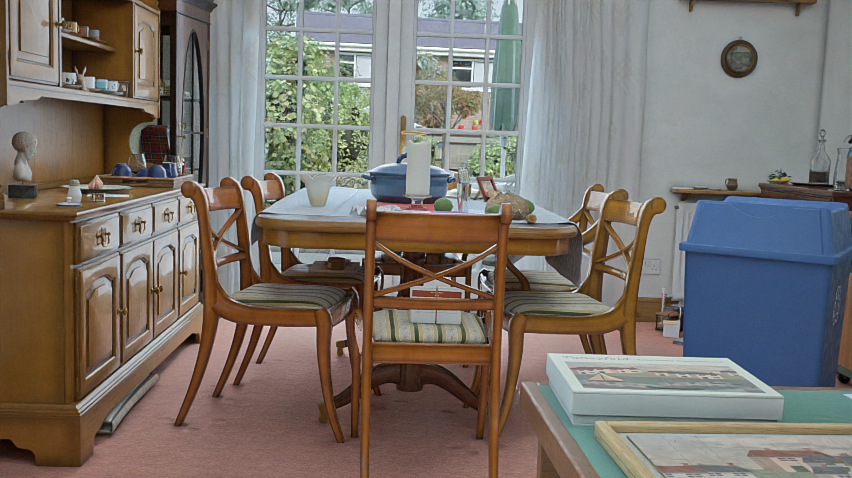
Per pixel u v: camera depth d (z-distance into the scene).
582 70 5.124
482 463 2.921
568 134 5.166
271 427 3.206
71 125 3.940
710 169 5.314
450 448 3.053
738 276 3.087
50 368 2.759
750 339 3.088
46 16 2.951
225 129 5.097
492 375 2.623
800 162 5.322
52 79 3.016
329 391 3.054
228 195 3.402
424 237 2.508
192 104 4.710
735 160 5.312
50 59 3.012
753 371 3.093
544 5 5.090
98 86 3.668
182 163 4.559
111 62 3.925
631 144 5.187
